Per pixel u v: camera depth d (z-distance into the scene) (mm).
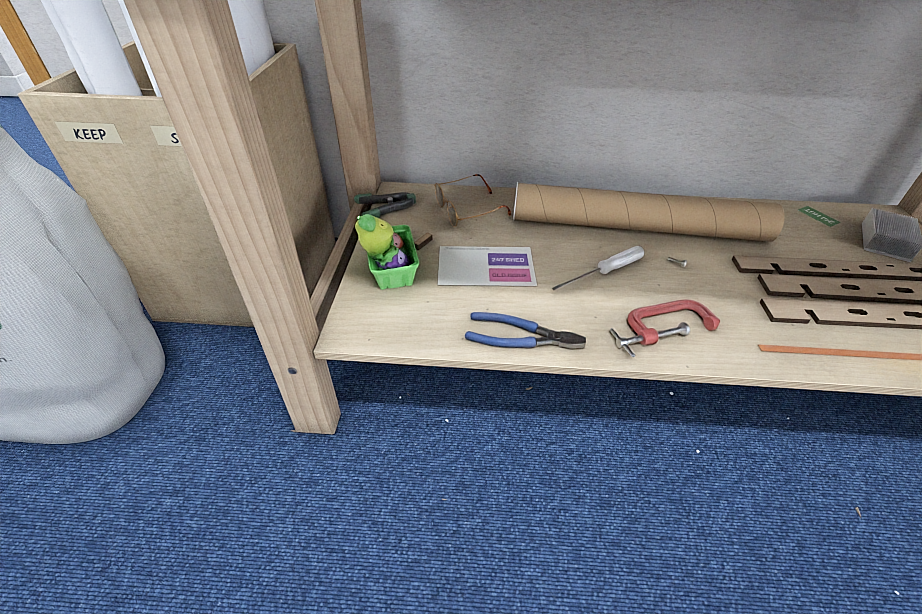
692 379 641
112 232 827
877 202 1040
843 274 789
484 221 905
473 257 819
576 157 1018
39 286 593
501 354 658
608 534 675
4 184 570
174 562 640
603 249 843
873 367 649
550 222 890
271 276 559
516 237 867
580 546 662
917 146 954
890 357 660
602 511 699
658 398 850
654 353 663
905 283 770
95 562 639
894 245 827
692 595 619
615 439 787
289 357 657
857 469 754
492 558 649
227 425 797
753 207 827
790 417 824
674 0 817
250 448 767
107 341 699
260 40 807
